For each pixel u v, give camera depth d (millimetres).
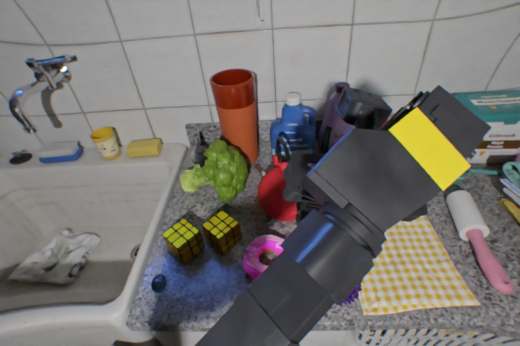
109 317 544
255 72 819
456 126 189
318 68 808
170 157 912
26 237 1030
